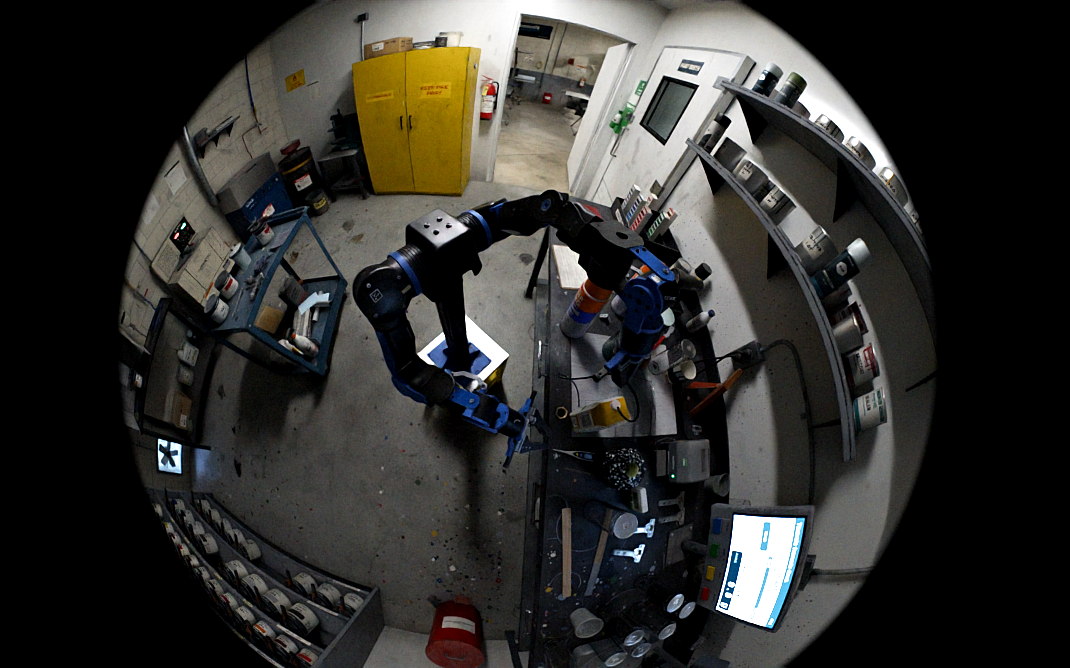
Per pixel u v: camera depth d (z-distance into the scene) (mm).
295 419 1137
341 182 1857
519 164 2817
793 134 213
